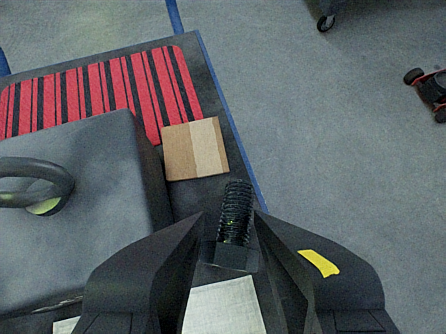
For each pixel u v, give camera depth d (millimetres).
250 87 1288
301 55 1367
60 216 266
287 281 105
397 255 930
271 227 107
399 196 1022
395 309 860
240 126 1192
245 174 442
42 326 357
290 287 103
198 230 128
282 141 1150
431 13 1466
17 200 252
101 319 65
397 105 1207
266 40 1426
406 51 1350
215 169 444
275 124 1189
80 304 367
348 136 1147
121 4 1613
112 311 66
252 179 444
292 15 1506
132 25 1524
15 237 258
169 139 469
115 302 66
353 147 1123
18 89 541
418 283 890
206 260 126
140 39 1470
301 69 1326
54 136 308
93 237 255
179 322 96
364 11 1495
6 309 233
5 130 497
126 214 264
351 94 1245
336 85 1272
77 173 286
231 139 473
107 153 296
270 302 359
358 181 1056
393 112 1192
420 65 1305
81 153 297
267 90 1276
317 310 65
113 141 302
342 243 955
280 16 1506
